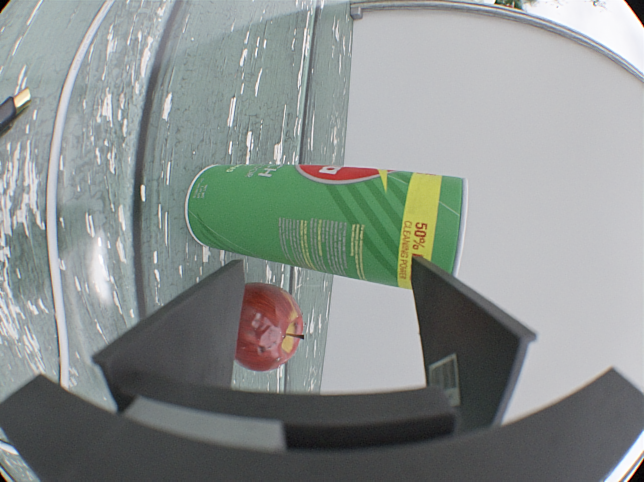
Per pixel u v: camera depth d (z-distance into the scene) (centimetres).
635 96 15.5
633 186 21.3
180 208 18.8
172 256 18.7
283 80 26.7
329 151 39.5
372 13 38.2
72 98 9.3
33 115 7.2
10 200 7.1
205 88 18.3
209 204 17.9
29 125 7.2
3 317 6.7
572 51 22.5
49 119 8.4
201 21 15.5
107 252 13.8
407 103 38.9
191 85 17.0
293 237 15.5
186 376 5.7
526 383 34.1
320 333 46.9
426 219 12.3
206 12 15.5
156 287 17.7
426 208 12.5
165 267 18.3
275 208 15.7
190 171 19.0
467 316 5.8
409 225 12.7
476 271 37.5
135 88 13.0
